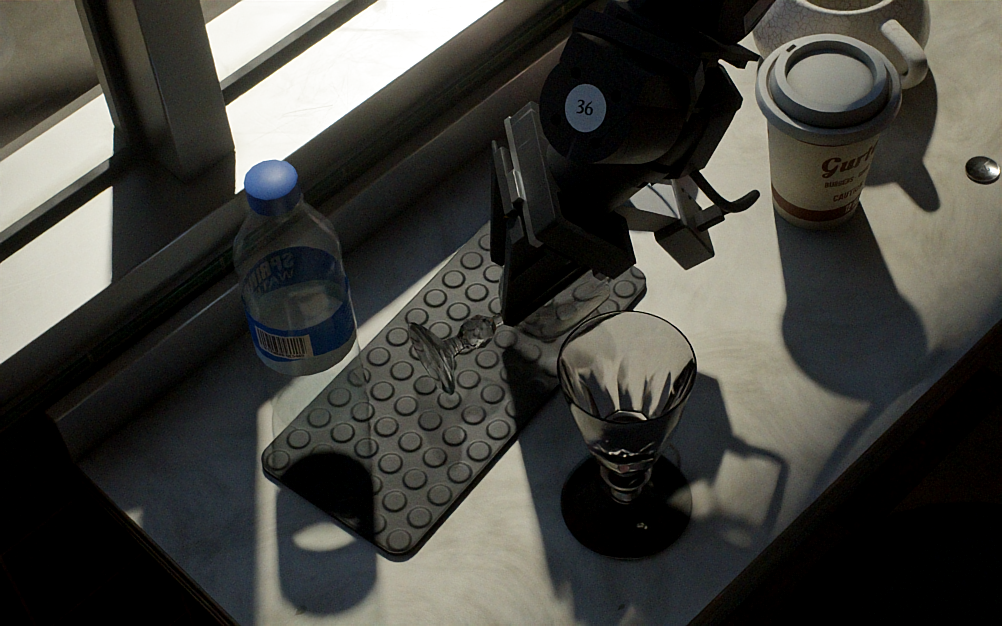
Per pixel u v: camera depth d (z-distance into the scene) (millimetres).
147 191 1190
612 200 1089
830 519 2181
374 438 1171
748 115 1334
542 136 1108
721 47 1037
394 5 1287
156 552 1142
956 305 1217
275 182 1024
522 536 1125
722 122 1055
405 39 1265
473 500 1143
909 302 1220
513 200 1091
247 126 1222
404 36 1267
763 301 1228
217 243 1198
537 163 1094
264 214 1029
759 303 1227
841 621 1368
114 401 1169
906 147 1306
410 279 1256
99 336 1163
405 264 1264
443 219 1288
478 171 1314
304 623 1096
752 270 1244
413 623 1092
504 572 1110
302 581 1114
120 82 1156
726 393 1183
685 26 1052
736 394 1182
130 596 1344
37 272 1153
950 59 1358
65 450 1162
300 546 1129
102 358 1164
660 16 1050
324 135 1218
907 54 1262
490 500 1142
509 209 1091
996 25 1377
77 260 1157
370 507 1139
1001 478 2204
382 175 1249
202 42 1127
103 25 1117
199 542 1135
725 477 1144
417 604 1100
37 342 1121
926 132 1314
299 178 1224
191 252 1183
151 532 1141
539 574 1108
